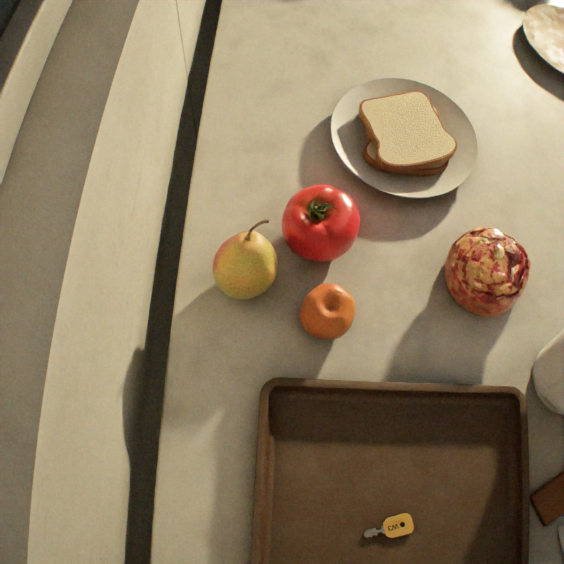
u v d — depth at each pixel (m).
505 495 0.551
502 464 0.564
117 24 0.455
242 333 0.613
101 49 0.442
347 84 0.750
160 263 0.683
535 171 0.709
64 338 0.369
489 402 0.588
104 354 0.467
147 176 0.582
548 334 0.623
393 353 0.610
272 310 0.624
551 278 0.651
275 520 0.538
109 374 0.484
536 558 0.527
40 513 0.321
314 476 0.556
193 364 0.599
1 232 0.374
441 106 0.725
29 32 0.394
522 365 0.609
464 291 0.599
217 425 0.575
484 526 0.538
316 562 0.523
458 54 0.785
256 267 0.561
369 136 0.691
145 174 0.573
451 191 0.690
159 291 0.687
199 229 0.659
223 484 0.553
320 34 0.787
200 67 0.860
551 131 0.738
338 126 0.701
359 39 0.786
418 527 0.538
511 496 0.549
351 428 0.576
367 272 0.645
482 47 0.795
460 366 0.607
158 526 0.534
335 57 0.770
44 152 0.401
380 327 0.621
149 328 0.641
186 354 0.602
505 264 0.595
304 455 0.564
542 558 0.526
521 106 0.753
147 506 0.649
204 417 0.578
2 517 0.302
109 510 0.483
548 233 0.674
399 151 0.671
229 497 0.548
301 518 0.540
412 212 0.677
